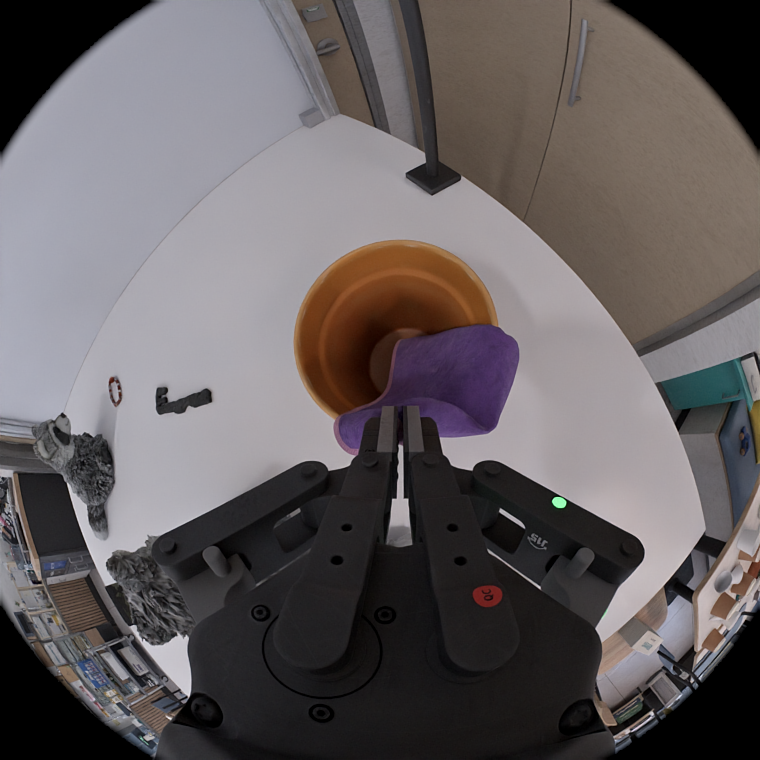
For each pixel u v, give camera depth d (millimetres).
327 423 317
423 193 346
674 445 223
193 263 415
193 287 402
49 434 244
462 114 556
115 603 207
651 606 405
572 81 201
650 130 166
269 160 433
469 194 333
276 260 371
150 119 210
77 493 300
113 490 385
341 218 363
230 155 409
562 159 433
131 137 212
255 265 378
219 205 434
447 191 340
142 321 426
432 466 82
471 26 219
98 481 349
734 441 412
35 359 317
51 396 425
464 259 319
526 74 281
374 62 460
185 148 324
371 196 361
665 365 495
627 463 240
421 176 339
